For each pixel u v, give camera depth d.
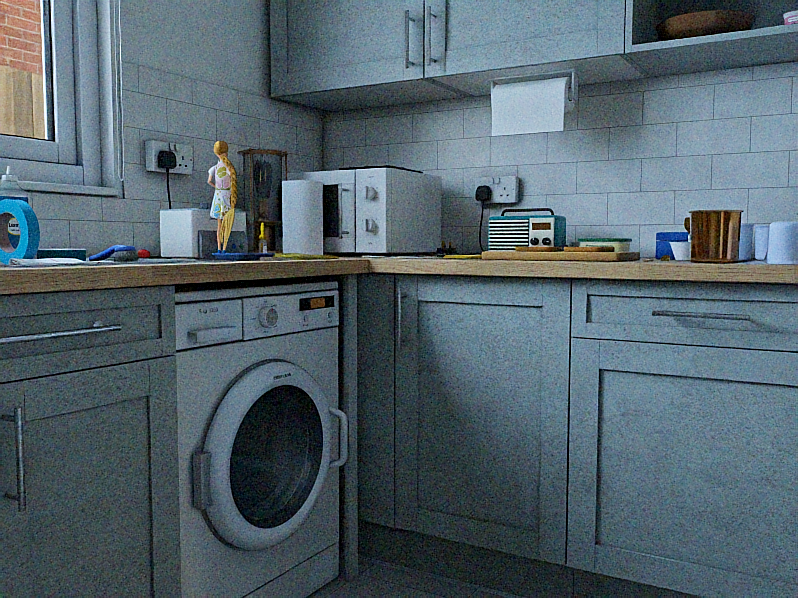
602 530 1.807
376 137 2.717
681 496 1.708
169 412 1.501
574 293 1.795
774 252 1.581
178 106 2.221
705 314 1.608
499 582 2.020
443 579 2.105
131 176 2.086
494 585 2.028
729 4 2.093
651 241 2.252
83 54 2.007
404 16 2.262
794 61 2.028
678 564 1.714
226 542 1.713
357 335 2.122
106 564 1.395
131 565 1.445
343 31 2.385
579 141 2.343
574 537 1.836
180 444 1.569
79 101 2.011
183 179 2.250
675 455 1.709
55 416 1.291
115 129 2.044
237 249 2.005
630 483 1.765
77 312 1.320
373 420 2.114
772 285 1.578
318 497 1.923
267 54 2.563
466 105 2.529
